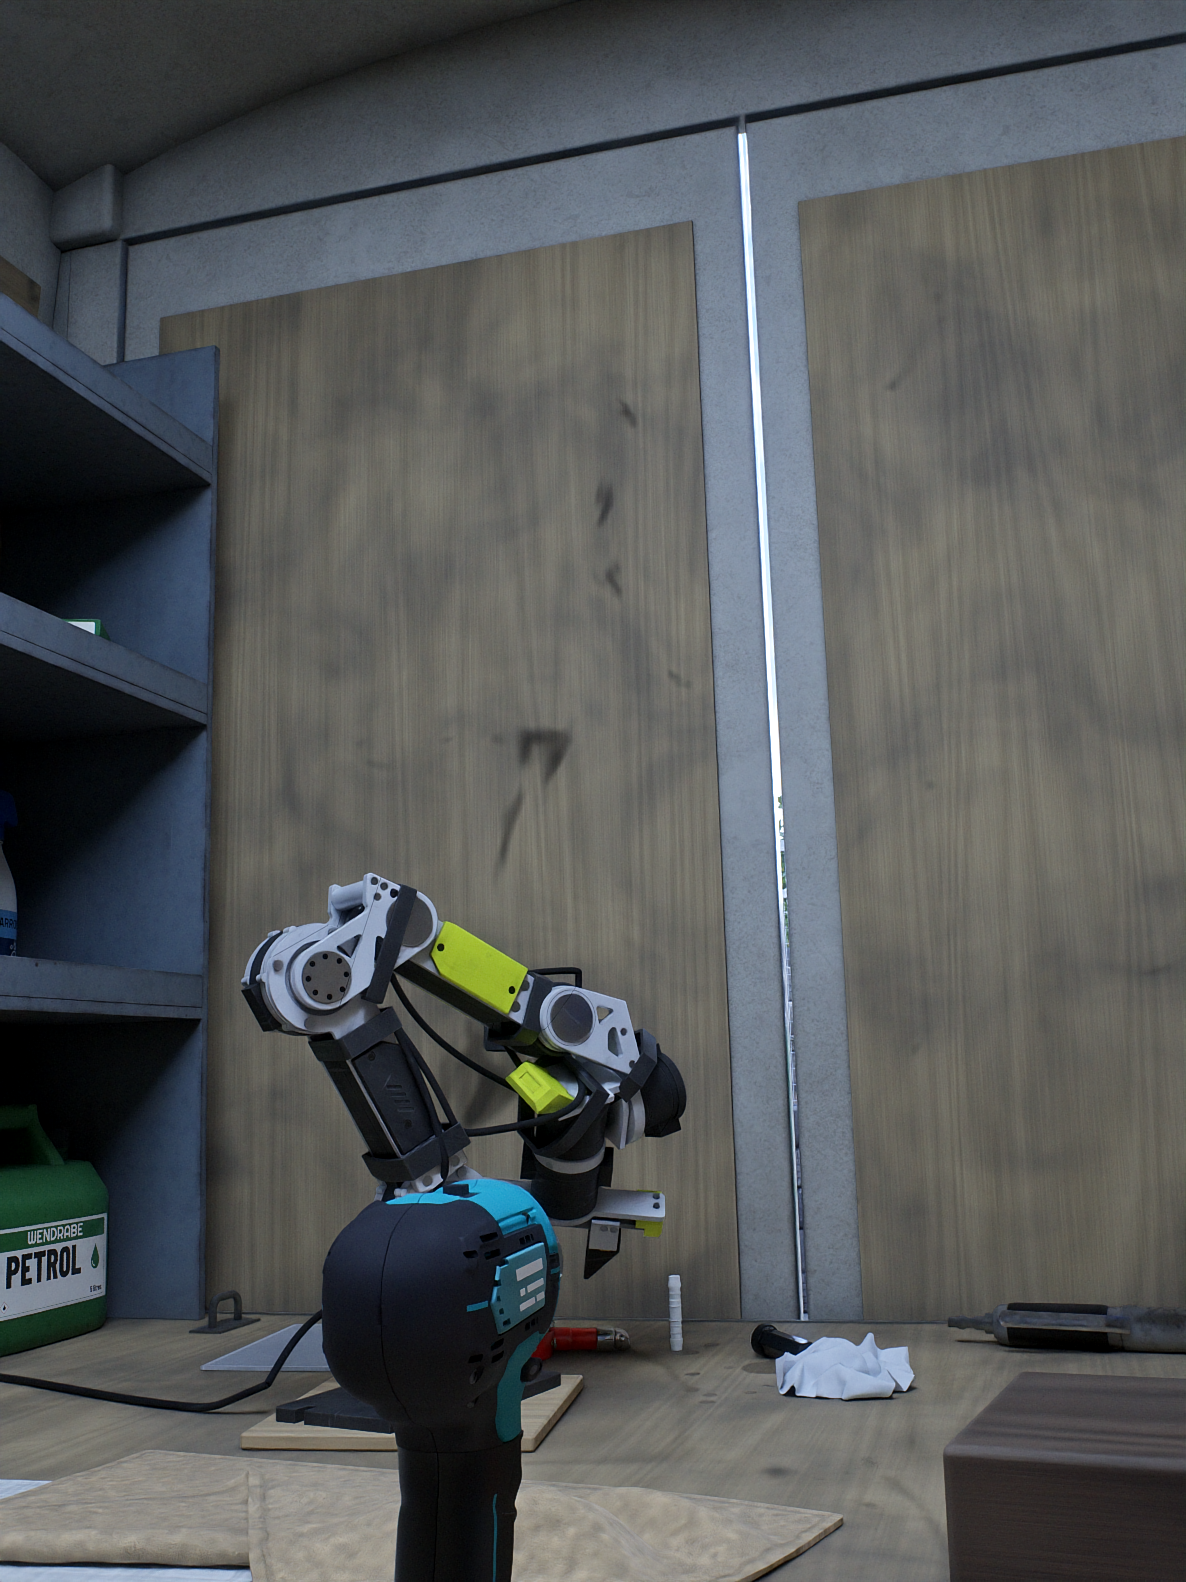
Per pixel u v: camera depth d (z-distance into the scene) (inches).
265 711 68.98
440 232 70.92
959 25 65.31
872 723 61.30
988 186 63.73
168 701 62.94
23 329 55.23
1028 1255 56.37
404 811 66.28
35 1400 46.31
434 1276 16.37
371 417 70.03
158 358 69.75
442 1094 42.93
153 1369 50.99
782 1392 44.33
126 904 65.43
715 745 62.95
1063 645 59.74
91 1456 39.15
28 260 74.03
